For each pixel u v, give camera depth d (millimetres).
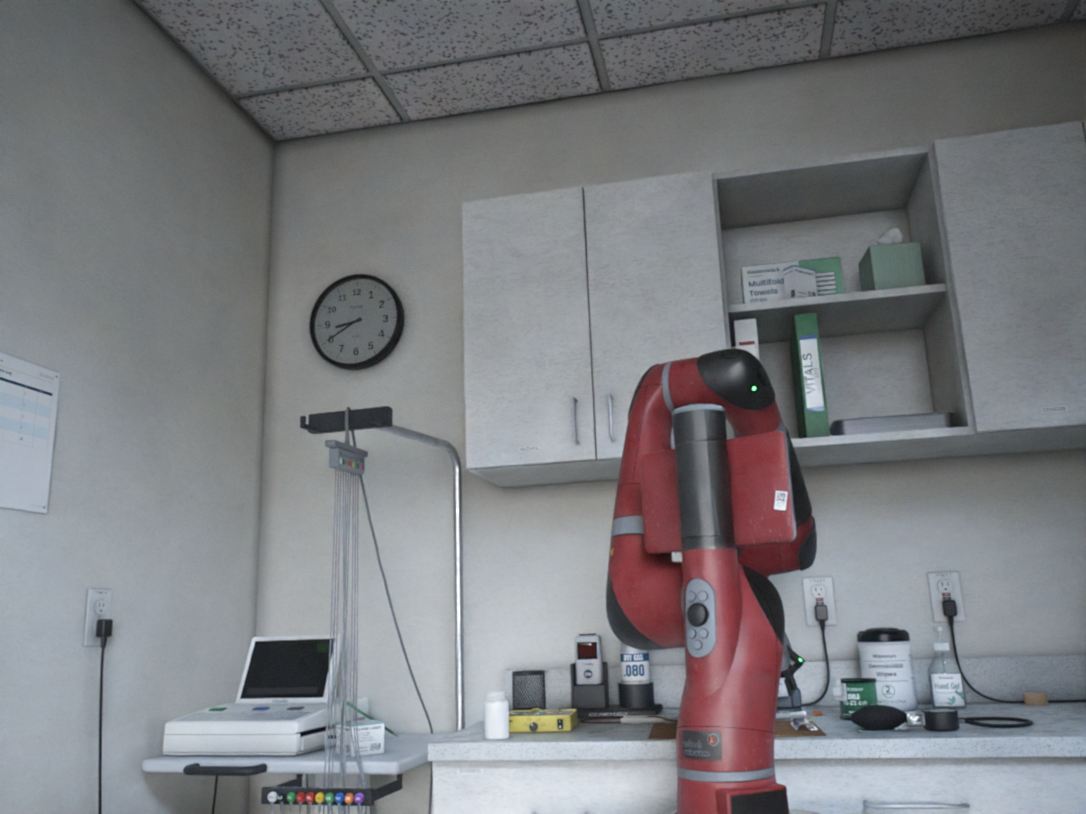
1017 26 2370
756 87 2515
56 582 1763
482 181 2629
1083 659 2022
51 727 1720
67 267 1865
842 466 2241
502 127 2655
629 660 2097
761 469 1318
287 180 2770
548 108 2637
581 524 2345
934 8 2286
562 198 2197
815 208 2323
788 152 2453
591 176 2560
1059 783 1499
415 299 2589
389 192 2685
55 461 1787
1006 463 2164
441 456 2467
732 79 2535
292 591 2470
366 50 2368
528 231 2196
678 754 1259
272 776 2367
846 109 2446
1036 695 1953
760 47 2417
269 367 2639
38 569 1721
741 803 1181
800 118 2468
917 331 2266
